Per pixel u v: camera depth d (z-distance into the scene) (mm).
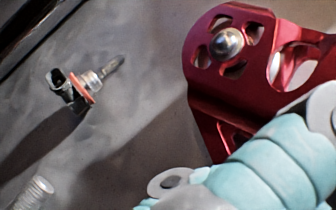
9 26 361
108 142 299
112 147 295
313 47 224
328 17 243
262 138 75
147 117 288
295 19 254
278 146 72
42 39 380
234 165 70
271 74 232
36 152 336
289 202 67
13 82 387
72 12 376
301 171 70
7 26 363
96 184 291
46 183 306
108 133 302
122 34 331
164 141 274
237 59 218
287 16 258
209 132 218
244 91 208
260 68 208
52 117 340
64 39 368
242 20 224
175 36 301
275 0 267
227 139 232
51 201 308
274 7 265
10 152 354
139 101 297
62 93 288
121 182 280
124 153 288
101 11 355
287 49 239
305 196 69
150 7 325
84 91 298
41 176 323
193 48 235
